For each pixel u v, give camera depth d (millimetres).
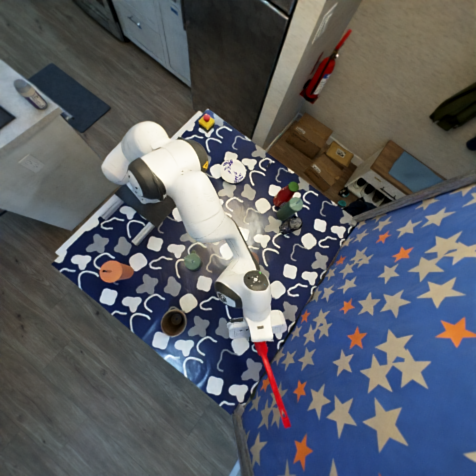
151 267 1042
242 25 1225
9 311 1679
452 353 445
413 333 536
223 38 1362
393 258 775
